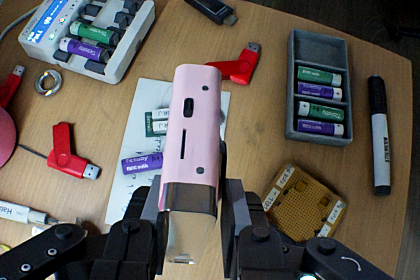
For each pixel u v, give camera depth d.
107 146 0.315
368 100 0.350
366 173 0.322
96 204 0.297
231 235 0.101
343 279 0.074
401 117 0.346
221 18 0.357
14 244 0.278
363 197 0.314
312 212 0.297
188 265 0.285
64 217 0.291
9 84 0.320
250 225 0.097
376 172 0.312
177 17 0.368
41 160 0.307
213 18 0.362
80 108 0.326
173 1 0.376
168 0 0.376
